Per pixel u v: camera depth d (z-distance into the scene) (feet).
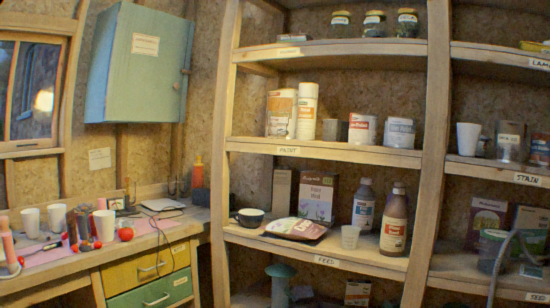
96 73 3.460
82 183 4.051
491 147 3.593
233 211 4.906
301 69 4.421
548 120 3.195
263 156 4.840
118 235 3.073
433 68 2.649
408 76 3.902
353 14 4.051
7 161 2.658
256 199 5.155
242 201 5.280
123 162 4.546
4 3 2.007
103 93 3.396
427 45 2.644
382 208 4.320
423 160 2.827
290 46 3.212
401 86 3.964
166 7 4.759
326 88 4.400
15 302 1.843
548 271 2.849
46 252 2.438
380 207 4.330
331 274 4.785
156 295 3.596
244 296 4.644
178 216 4.356
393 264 3.092
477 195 3.756
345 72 4.249
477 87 3.545
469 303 3.955
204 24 5.164
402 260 3.206
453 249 3.605
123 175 4.583
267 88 4.651
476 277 2.776
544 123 3.227
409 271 3.023
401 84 3.959
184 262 4.032
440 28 2.545
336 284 4.774
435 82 2.665
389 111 4.086
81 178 4.022
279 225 3.623
